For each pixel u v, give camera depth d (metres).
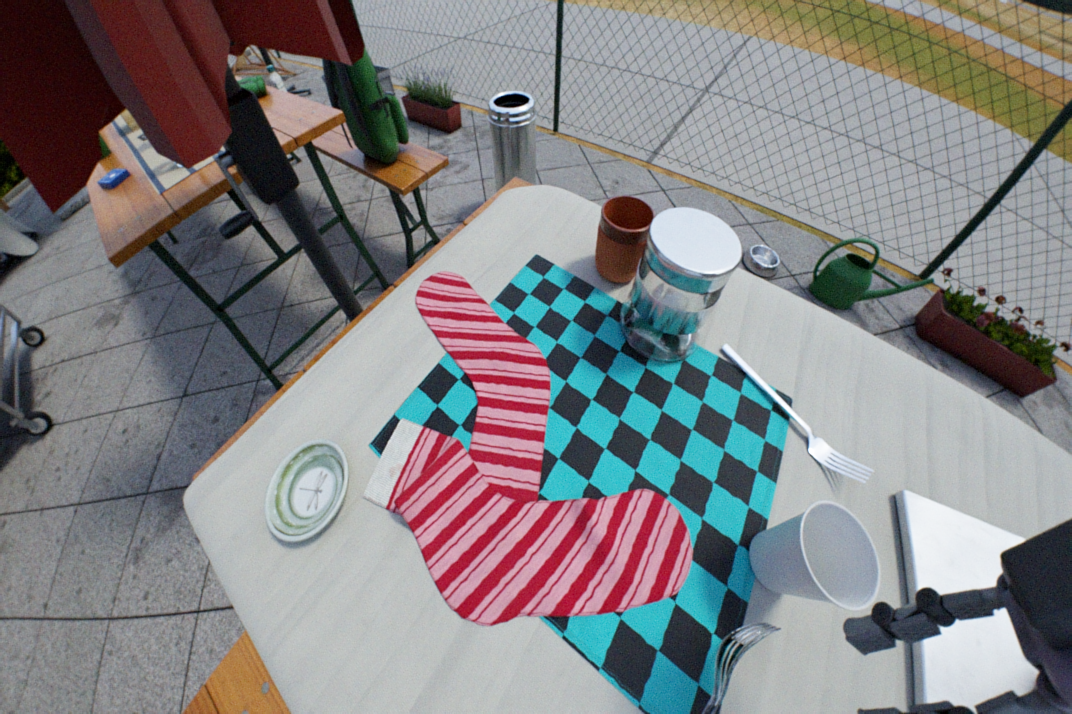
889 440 0.341
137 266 1.836
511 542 0.300
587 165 2.170
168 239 1.969
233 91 0.451
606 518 0.311
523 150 1.583
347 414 0.385
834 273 1.373
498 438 0.361
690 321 0.352
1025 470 0.301
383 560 0.302
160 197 0.717
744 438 0.352
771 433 0.354
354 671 0.252
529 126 1.522
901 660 0.237
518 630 0.271
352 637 0.266
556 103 2.299
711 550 0.296
